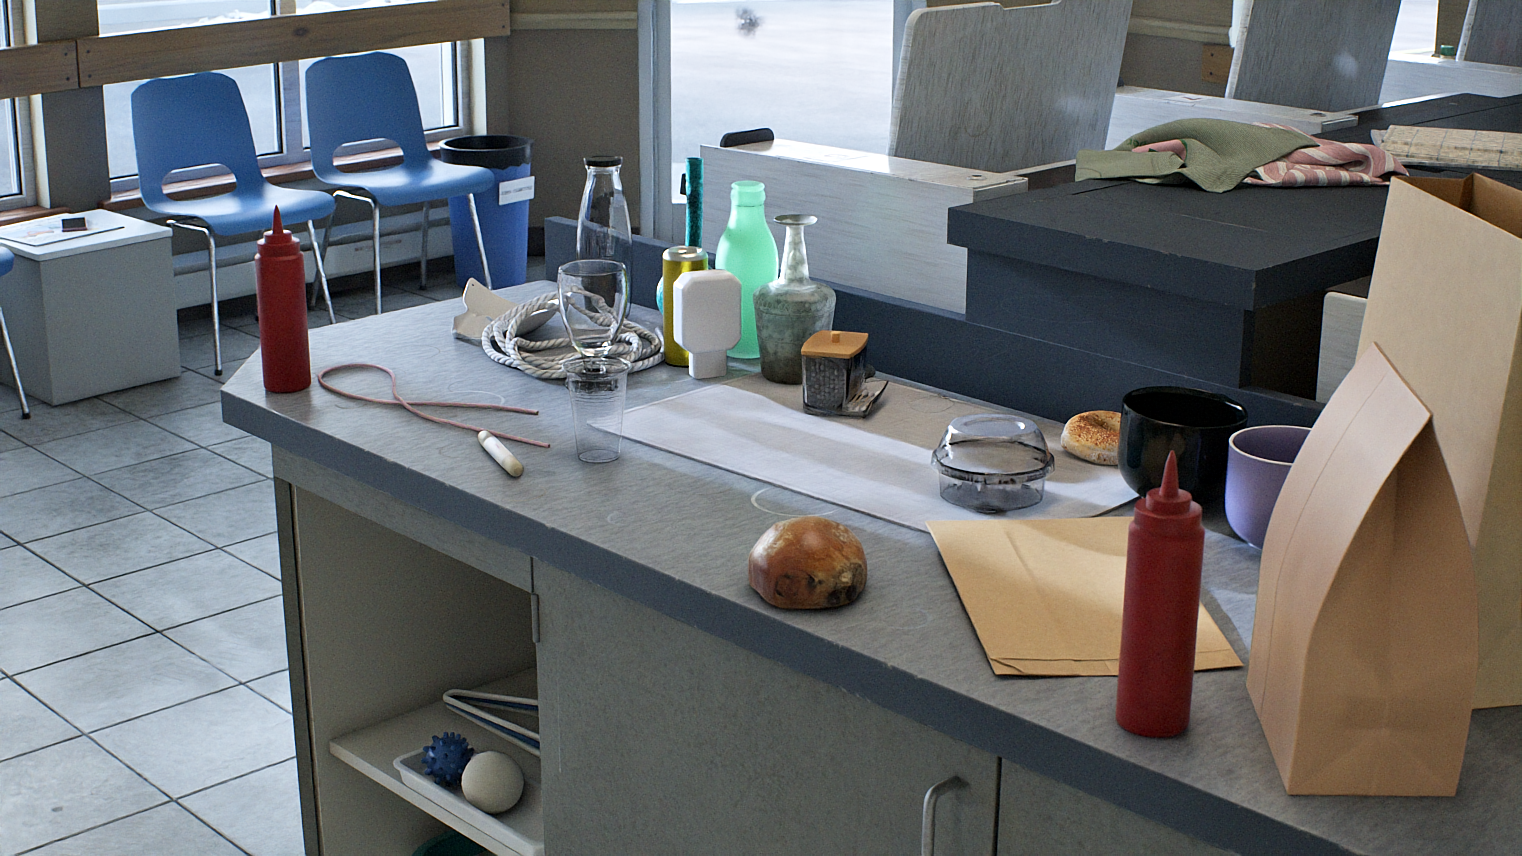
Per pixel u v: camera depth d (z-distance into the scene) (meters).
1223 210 2.254
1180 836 1.481
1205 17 6.578
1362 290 1.985
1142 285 2.082
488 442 2.101
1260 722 1.509
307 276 6.404
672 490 2.002
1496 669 1.529
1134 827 1.511
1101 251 2.110
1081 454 2.073
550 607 1.997
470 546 2.077
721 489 2.006
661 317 2.631
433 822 2.615
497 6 6.691
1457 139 2.641
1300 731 1.387
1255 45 3.027
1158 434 1.907
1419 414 1.330
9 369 5.509
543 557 1.927
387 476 2.099
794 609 1.720
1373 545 1.374
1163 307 2.085
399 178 6.229
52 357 5.323
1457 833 1.346
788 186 2.527
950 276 2.368
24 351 5.415
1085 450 2.071
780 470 2.050
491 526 1.979
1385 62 3.323
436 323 2.602
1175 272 2.048
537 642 2.022
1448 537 1.350
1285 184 2.377
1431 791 1.396
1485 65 3.452
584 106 6.878
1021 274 2.213
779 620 1.701
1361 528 1.354
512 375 2.379
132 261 5.437
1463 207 1.680
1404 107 3.125
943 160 2.627
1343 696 1.376
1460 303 1.521
